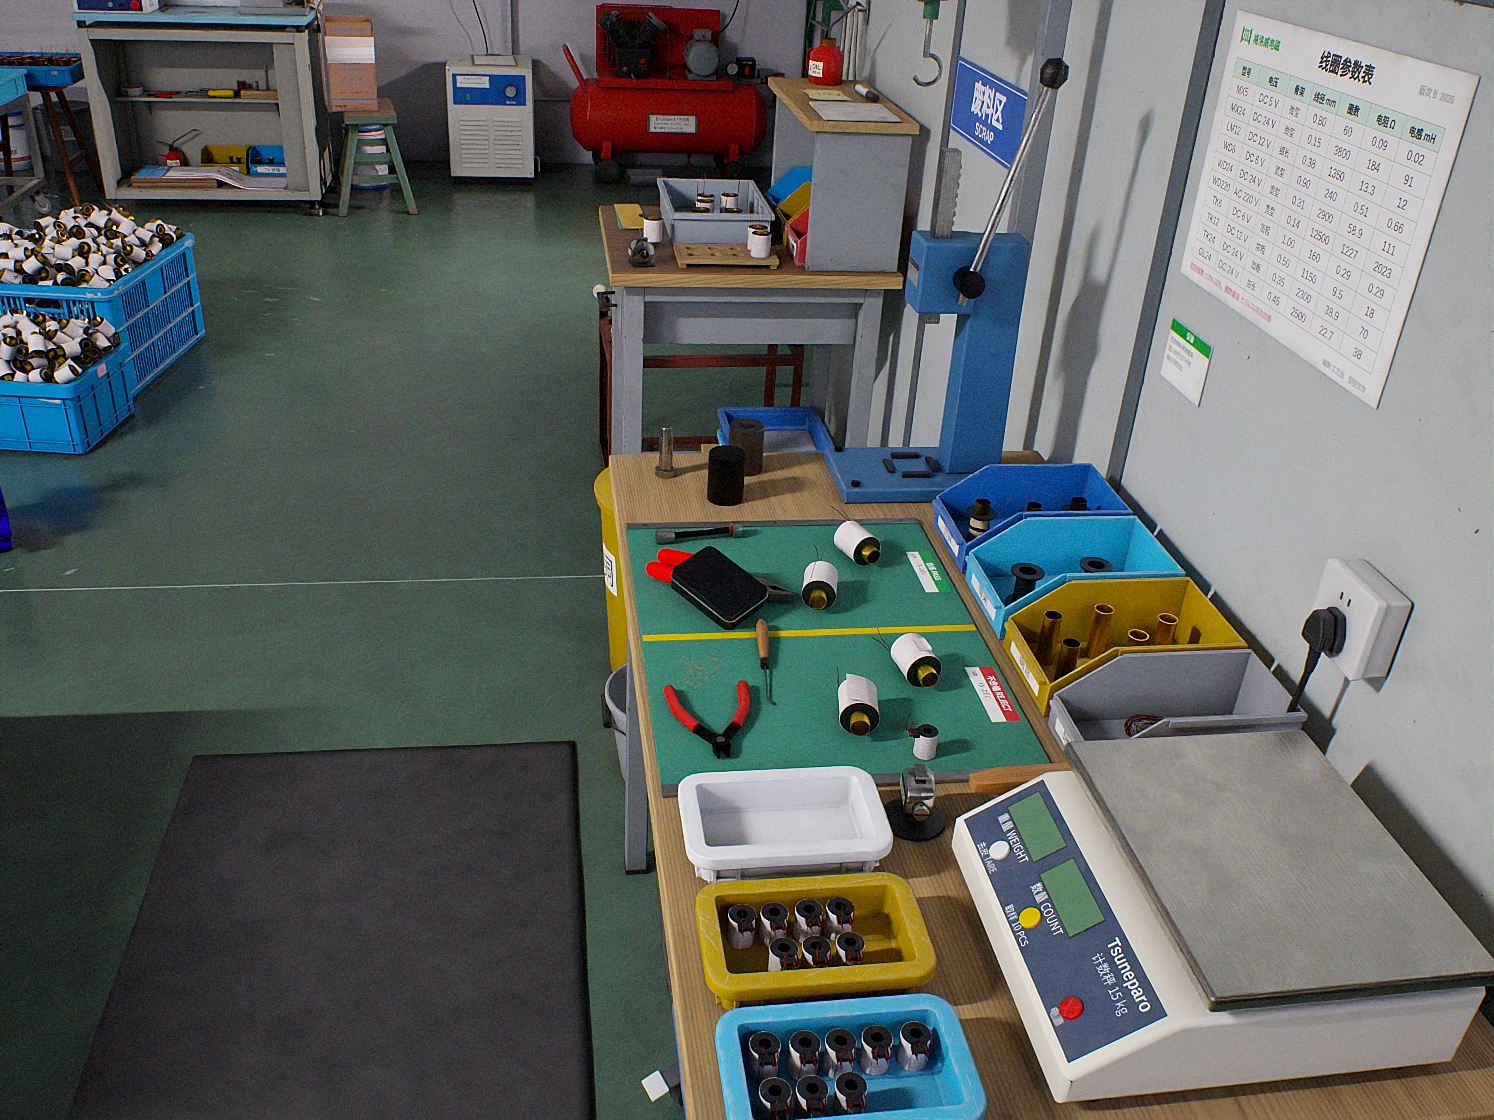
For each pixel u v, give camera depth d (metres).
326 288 4.747
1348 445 1.220
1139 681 1.314
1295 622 1.316
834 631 1.458
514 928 2.046
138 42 5.550
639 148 6.359
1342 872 0.979
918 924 1.012
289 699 2.546
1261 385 1.368
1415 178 1.108
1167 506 1.586
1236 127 1.396
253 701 2.533
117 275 3.699
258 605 2.839
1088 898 0.993
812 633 1.452
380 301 4.650
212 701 2.526
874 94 2.646
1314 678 1.284
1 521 2.892
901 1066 0.932
